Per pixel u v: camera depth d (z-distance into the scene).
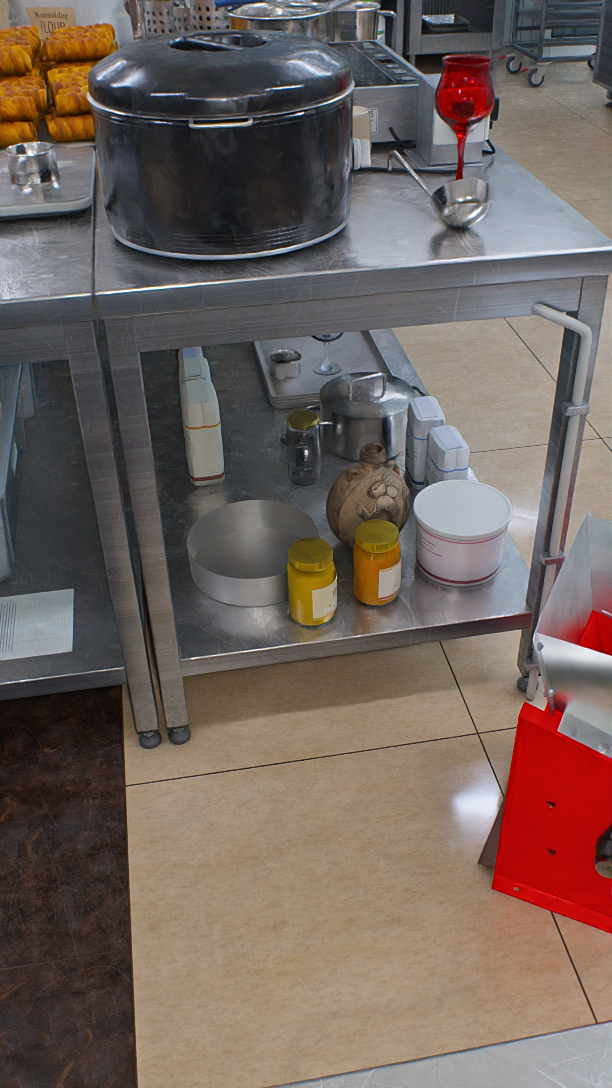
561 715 1.326
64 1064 1.297
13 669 1.621
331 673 1.882
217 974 1.397
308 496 2.008
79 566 1.839
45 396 2.377
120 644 1.589
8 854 1.567
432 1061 0.466
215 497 2.013
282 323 1.311
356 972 1.396
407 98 1.670
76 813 1.630
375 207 1.461
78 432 2.235
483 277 1.307
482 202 1.335
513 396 2.738
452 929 1.446
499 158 1.655
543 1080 0.457
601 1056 0.465
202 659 1.640
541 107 5.360
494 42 5.981
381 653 1.923
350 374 2.188
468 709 1.801
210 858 1.555
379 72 1.746
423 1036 1.319
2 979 1.396
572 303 1.367
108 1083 1.276
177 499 2.010
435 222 1.404
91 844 1.580
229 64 1.178
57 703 1.833
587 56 5.667
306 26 1.723
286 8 1.853
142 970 1.404
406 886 1.507
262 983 1.385
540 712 1.282
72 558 1.859
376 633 1.676
